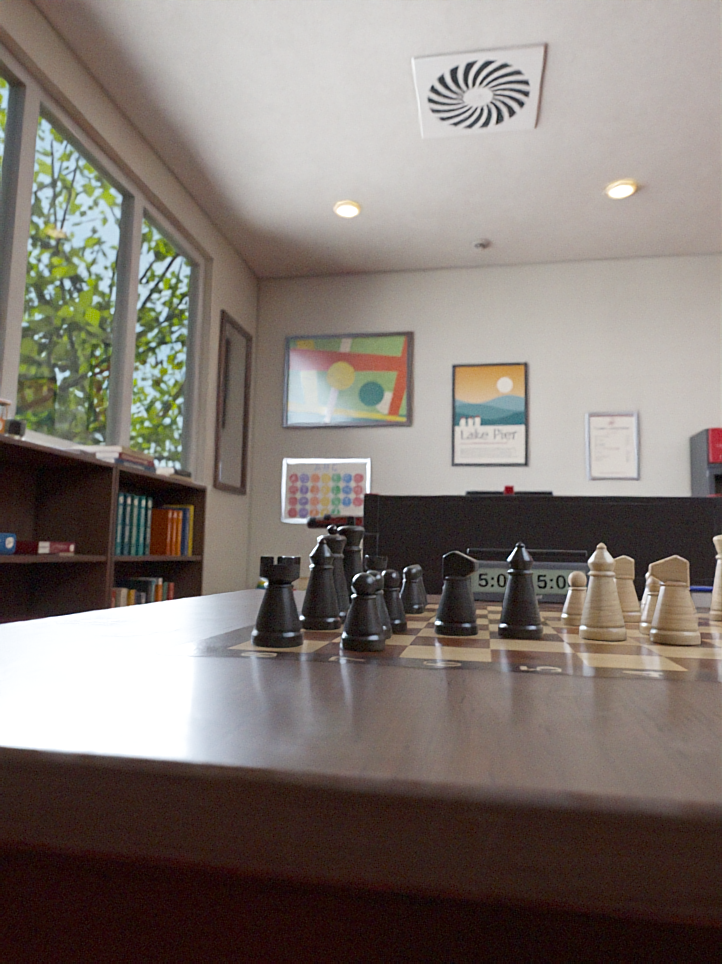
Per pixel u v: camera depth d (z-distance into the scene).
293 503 4.640
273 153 3.334
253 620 0.548
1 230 2.422
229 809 0.174
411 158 3.352
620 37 2.537
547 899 0.158
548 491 4.147
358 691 0.275
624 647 0.426
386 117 3.039
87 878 0.231
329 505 4.592
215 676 0.301
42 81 2.543
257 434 4.749
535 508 1.393
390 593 0.488
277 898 0.219
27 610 2.368
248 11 2.453
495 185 3.580
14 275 2.414
